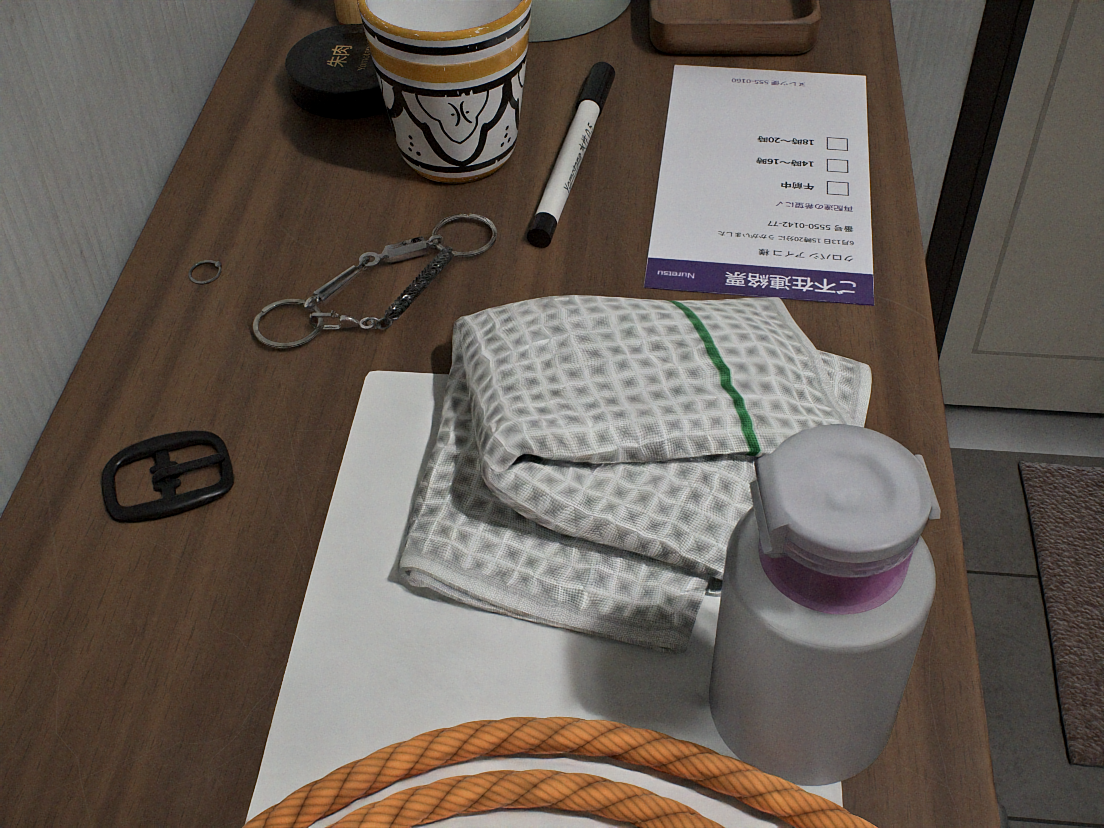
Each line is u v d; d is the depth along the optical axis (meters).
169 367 0.565
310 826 0.420
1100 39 1.315
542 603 0.469
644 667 0.458
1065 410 1.681
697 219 0.625
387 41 0.586
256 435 0.537
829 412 0.507
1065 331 1.588
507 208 0.635
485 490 0.496
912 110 1.332
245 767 0.436
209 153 0.670
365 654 0.464
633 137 0.672
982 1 1.241
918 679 0.454
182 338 0.578
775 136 0.669
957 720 0.443
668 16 0.741
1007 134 1.403
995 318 1.585
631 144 0.668
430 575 0.473
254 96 0.704
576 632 0.468
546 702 0.449
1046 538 1.544
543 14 0.722
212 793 0.430
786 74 0.707
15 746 0.443
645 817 0.410
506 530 0.486
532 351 0.508
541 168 0.656
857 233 0.615
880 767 0.431
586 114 0.667
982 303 1.571
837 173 0.647
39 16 0.541
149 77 0.655
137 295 0.597
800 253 0.606
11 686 0.459
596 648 0.463
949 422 1.680
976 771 0.430
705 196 0.637
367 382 0.556
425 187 0.647
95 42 0.593
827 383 0.522
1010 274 1.536
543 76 0.712
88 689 0.458
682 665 0.458
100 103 0.602
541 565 0.478
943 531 0.497
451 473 0.502
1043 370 1.636
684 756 0.422
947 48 1.279
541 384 0.495
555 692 0.452
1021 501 1.597
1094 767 1.357
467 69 0.590
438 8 0.644
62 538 0.503
